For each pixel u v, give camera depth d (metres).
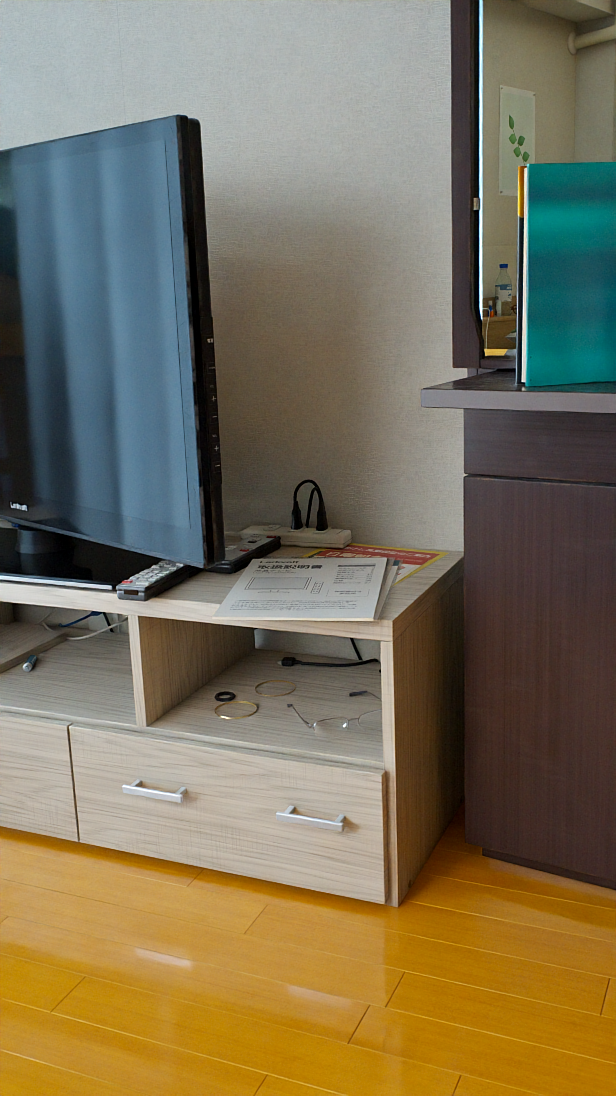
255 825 1.558
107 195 1.443
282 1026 1.286
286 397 1.838
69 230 1.518
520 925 1.464
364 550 1.771
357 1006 1.316
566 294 1.189
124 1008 1.328
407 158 1.663
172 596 1.558
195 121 1.341
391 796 1.477
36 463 1.702
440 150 1.640
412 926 1.471
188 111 1.786
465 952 1.411
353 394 1.789
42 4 1.846
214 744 1.570
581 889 1.543
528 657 1.482
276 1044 1.256
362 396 1.783
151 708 1.628
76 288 1.534
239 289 1.825
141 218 1.403
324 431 1.825
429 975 1.368
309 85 1.696
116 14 1.797
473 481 1.465
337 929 1.471
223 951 1.433
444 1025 1.277
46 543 1.769
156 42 1.780
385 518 1.818
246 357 1.850
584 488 1.387
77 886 1.600
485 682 1.525
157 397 1.454
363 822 1.485
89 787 1.667
